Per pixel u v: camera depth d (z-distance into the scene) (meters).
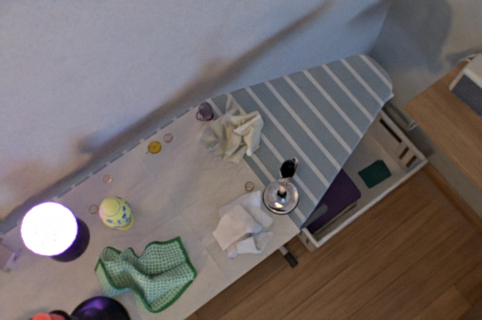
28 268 1.096
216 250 1.103
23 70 0.841
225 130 1.184
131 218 1.121
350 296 1.923
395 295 1.922
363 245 1.984
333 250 1.979
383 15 1.686
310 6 1.305
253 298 1.925
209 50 1.164
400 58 1.776
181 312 1.062
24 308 1.069
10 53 0.794
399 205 2.032
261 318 1.902
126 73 1.031
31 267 1.096
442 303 1.911
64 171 1.187
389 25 1.716
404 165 2.034
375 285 1.935
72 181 1.250
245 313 1.909
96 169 1.169
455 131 1.355
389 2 1.627
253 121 1.128
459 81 1.321
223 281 1.082
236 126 1.175
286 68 1.528
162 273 1.075
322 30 1.472
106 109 1.090
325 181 1.150
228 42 1.189
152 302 1.065
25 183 1.122
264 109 1.209
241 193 1.142
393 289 1.929
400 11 1.623
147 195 1.144
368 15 1.603
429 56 1.634
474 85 1.287
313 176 1.154
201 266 1.092
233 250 1.086
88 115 1.066
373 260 1.965
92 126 1.109
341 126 1.192
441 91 1.393
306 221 1.161
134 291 1.055
